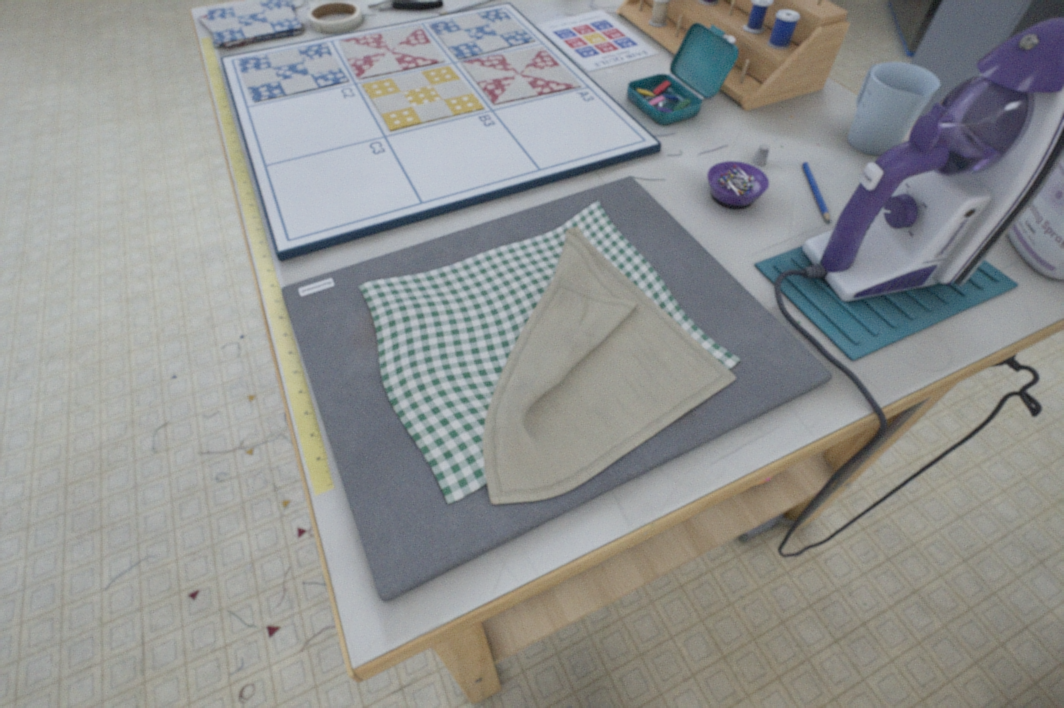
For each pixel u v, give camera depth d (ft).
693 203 2.311
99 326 5.313
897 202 1.832
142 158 6.970
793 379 1.723
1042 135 1.529
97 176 6.741
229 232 6.135
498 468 1.530
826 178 2.419
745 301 1.921
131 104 7.744
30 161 6.922
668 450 1.574
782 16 2.614
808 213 2.275
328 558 1.431
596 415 1.635
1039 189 1.640
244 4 3.401
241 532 4.120
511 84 2.809
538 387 1.607
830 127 2.664
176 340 5.214
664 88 2.797
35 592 3.860
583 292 1.919
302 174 2.356
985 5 6.486
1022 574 3.960
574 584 3.059
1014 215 1.715
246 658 3.620
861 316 1.921
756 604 3.832
